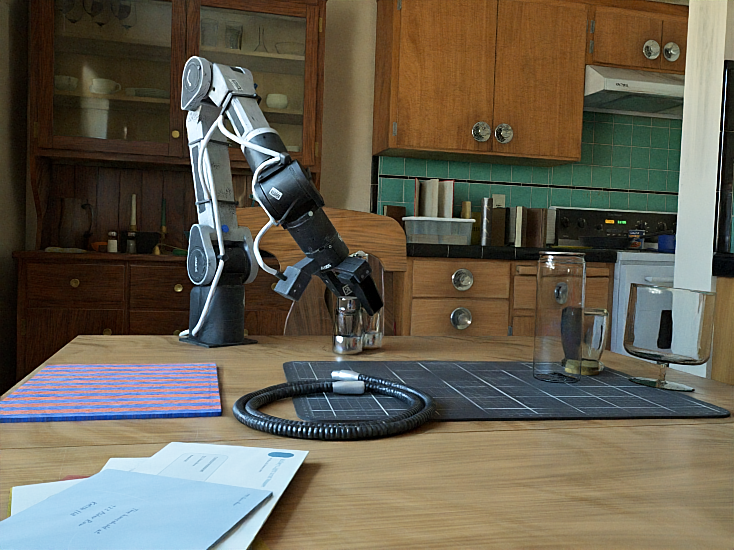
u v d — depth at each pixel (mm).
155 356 911
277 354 961
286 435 558
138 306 2520
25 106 2763
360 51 3116
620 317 2772
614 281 2814
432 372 850
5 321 2556
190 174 2945
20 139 2700
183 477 432
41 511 368
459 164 3250
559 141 3040
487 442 565
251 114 976
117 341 1028
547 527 397
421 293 2601
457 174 3250
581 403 708
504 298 2698
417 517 404
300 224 923
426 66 2873
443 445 552
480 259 2665
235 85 1000
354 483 458
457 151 2937
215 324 1014
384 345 1082
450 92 2905
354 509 413
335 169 3114
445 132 2908
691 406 713
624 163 3465
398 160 3176
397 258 1503
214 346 998
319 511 408
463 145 2931
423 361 928
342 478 466
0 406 610
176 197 2935
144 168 2913
